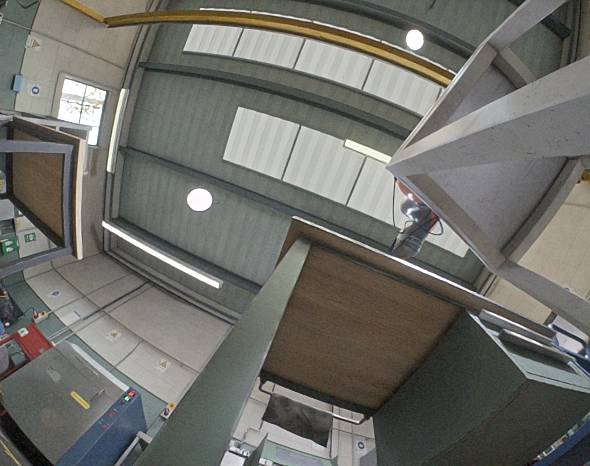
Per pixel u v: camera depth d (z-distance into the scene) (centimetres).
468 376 42.0
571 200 184.3
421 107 284.6
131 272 419.2
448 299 56.4
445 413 42.4
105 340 259.7
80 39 193.0
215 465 8.9
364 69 284.9
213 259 429.3
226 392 13.7
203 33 302.0
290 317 69.9
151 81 346.9
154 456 8.0
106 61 257.6
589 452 28.4
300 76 307.3
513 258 35.1
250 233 398.0
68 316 254.6
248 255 411.7
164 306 382.8
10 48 107.6
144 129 378.5
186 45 312.7
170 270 460.3
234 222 398.0
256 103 331.5
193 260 411.9
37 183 75.0
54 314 241.4
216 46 307.0
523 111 7.5
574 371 35.0
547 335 54.4
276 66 303.1
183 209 410.8
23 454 57.4
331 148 329.3
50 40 152.3
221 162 370.3
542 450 32.4
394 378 70.0
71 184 68.2
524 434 31.3
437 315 60.6
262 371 78.4
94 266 382.4
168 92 348.7
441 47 251.4
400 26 253.2
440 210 36.6
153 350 288.5
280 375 78.7
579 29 133.6
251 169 358.6
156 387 238.9
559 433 29.7
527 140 8.6
